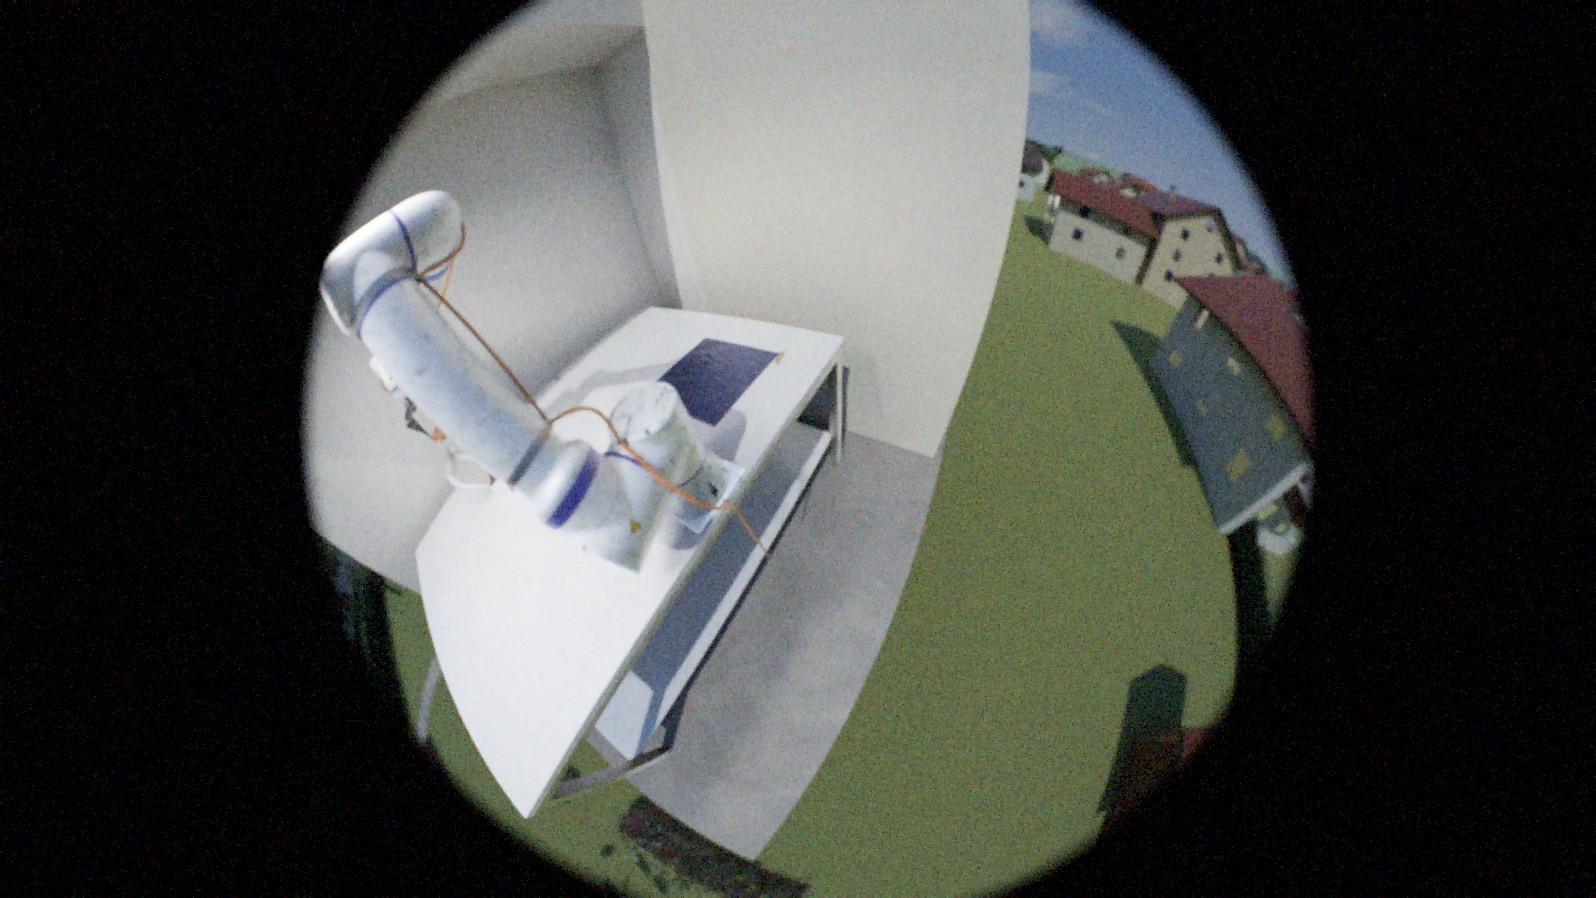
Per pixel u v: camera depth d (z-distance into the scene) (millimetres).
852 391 1634
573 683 380
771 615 1216
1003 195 640
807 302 1331
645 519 430
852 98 591
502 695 299
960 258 874
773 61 535
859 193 858
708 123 791
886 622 1154
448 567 506
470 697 250
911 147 659
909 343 1245
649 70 609
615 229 1266
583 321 1325
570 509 328
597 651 443
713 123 787
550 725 292
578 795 251
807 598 1263
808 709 916
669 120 802
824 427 1944
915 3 248
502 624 434
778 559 1401
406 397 363
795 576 1339
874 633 1126
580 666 412
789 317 1446
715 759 742
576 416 956
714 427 857
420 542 575
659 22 385
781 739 823
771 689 983
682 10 346
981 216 729
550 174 774
